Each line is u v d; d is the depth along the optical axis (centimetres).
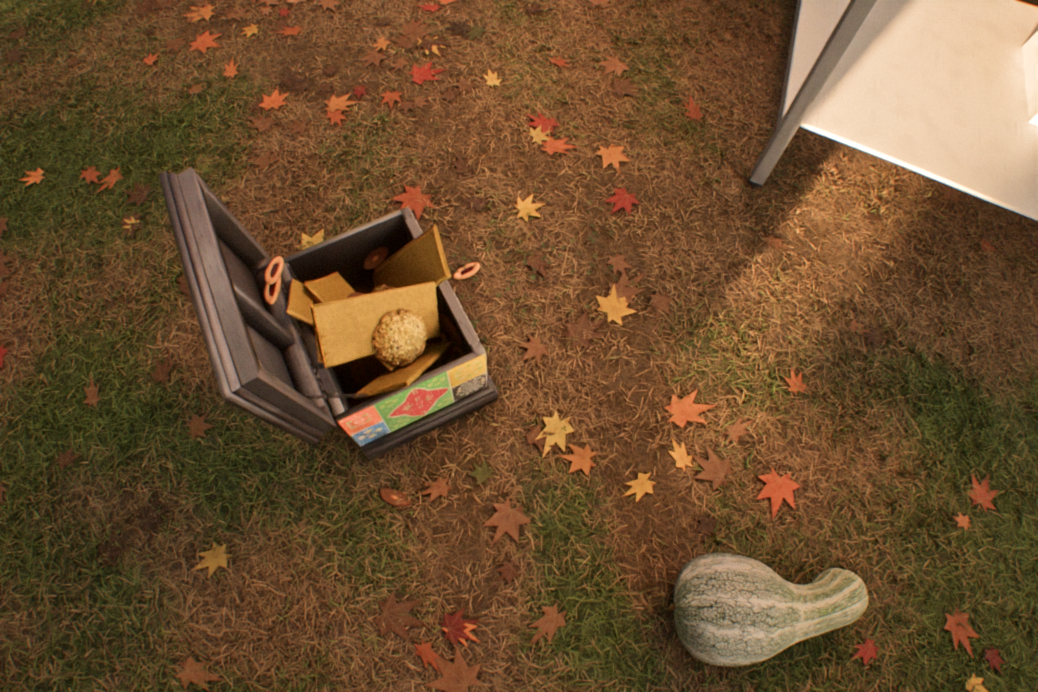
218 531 112.2
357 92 155.8
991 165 131.9
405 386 97.6
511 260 137.9
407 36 165.1
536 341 131.1
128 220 137.1
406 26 166.7
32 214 136.9
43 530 109.0
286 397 78.5
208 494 114.6
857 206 151.7
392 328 102.6
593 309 134.8
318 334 98.0
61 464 114.5
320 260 113.5
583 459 122.2
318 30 165.2
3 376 120.6
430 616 109.6
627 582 113.9
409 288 104.6
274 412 79.6
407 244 112.7
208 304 72.9
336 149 148.2
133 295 129.4
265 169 144.3
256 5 168.4
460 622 109.0
